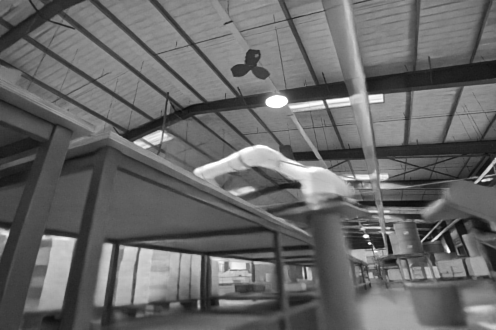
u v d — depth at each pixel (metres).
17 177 0.838
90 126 0.635
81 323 0.520
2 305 0.425
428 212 1.789
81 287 0.541
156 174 0.847
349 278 1.029
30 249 0.485
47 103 0.550
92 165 0.709
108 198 0.658
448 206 1.528
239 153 1.600
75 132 0.635
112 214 1.399
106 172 0.671
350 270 1.051
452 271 9.062
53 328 1.816
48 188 0.544
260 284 3.594
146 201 1.189
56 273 1.946
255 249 2.976
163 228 1.780
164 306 2.716
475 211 1.351
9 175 0.865
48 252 1.958
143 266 2.691
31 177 0.543
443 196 1.451
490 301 2.564
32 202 0.510
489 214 1.326
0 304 0.423
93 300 0.555
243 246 2.786
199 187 1.030
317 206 1.084
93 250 0.587
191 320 2.216
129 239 2.133
